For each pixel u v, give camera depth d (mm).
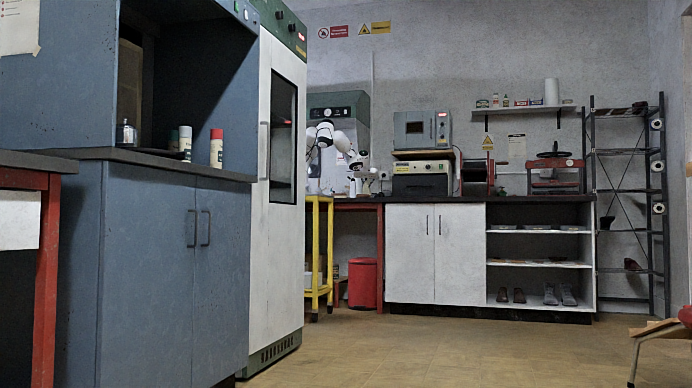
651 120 3708
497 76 4448
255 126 2217
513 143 4378
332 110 4292
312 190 4776
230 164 2240
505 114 4412
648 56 4134
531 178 4325
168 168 1623
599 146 4195
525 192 4332
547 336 3234
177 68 2341
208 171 1828
